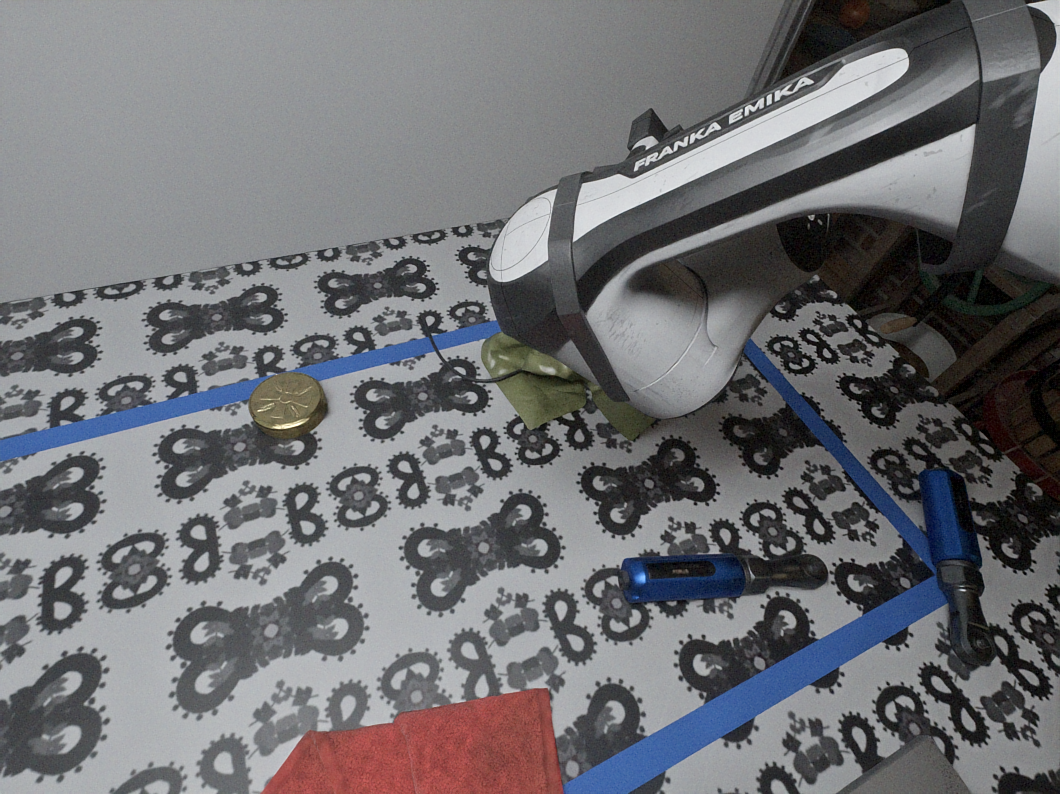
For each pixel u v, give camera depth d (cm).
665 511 60.5
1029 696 53.5
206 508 54.6
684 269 32.8
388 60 62.9
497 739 44.9
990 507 66.0
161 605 49.1
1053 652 56.4
